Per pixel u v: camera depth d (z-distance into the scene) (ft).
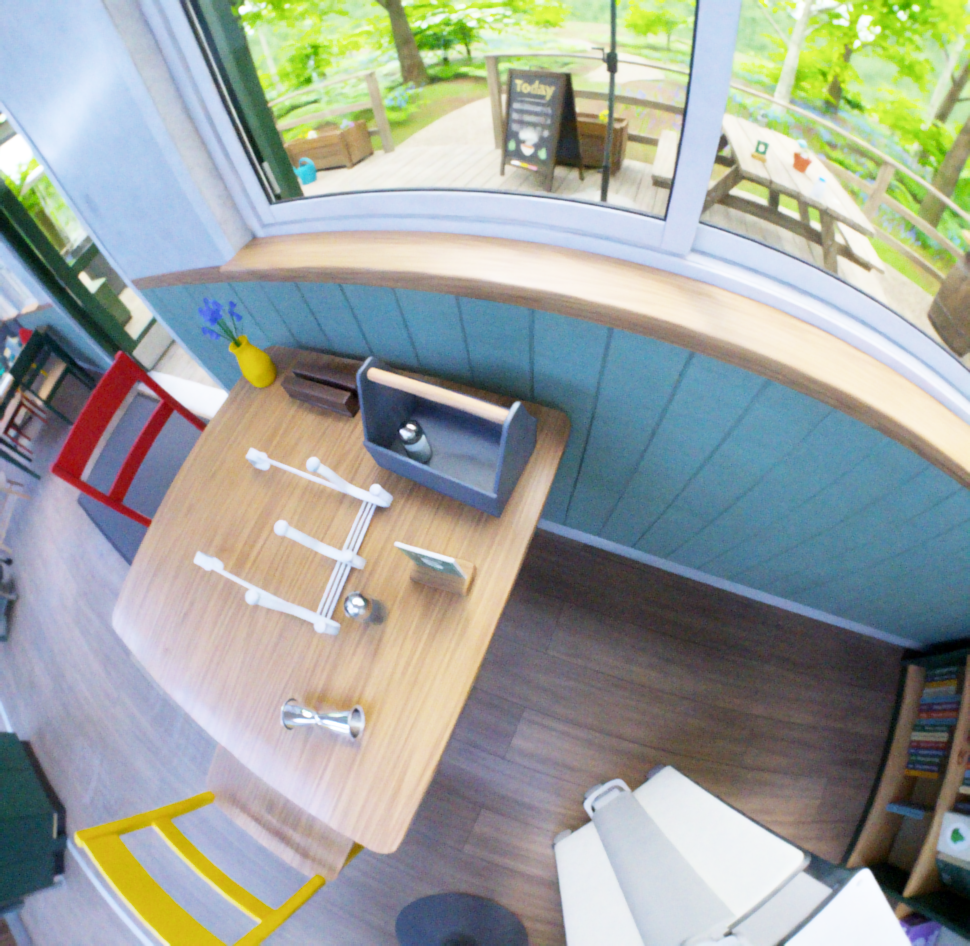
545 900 2.592
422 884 2.761
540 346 1.786
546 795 3.124
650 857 1.403
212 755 3.416
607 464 2.523
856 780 2.471
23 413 7.998
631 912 1.061
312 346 2.542
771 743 2.981
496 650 3.777
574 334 1.629
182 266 2.044
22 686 3.678
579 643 3.721
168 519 1.926
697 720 3.242
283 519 1.838
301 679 1.509
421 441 1.749
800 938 0.456
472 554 1.677
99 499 2.312
